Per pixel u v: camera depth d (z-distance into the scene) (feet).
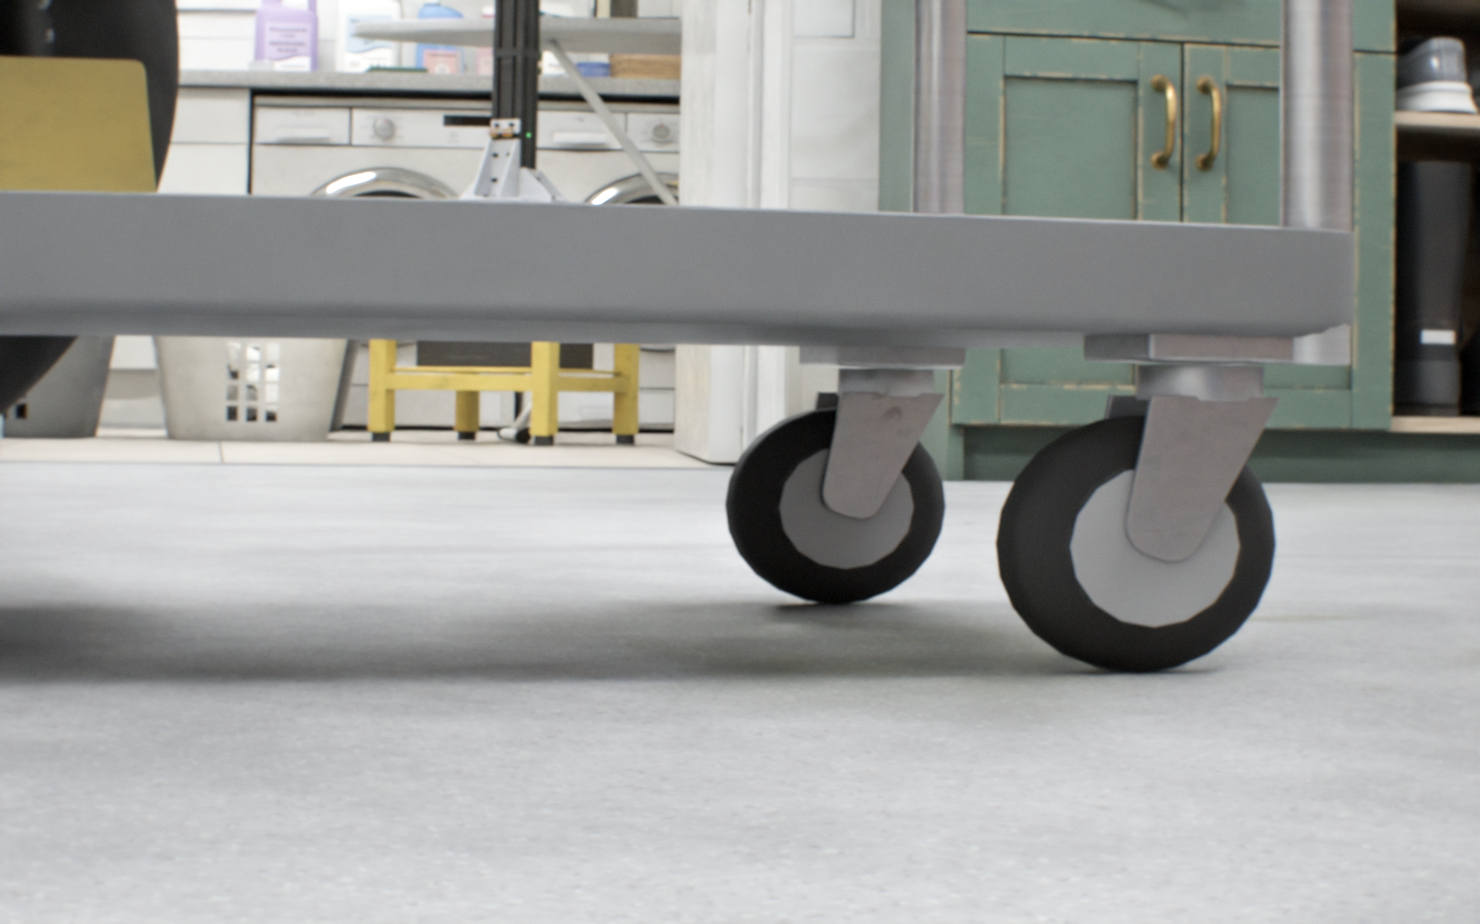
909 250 3.210
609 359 22.667
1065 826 2.174
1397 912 1.799
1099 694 3.159
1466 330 12.713
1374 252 11.281
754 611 4.321
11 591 4.458
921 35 4.578
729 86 12.812
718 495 9.234
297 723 2.774
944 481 11.091
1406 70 11.647
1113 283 3.274
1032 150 11.072
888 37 12.126
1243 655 3.656
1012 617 4.263
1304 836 2.124
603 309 3.125
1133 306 3.281
